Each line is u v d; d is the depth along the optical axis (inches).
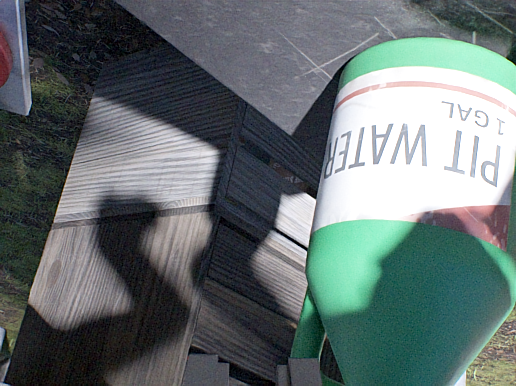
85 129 67.67
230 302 54.18
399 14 22.47
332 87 26.64
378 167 21.64
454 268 20.42
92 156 65.37
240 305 56.59
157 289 54.03
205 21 24.69
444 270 20.40
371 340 20.93
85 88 74.95
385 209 21.03
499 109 22.25
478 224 20.91
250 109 57.54
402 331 20.63
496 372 139.70
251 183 56.86
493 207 21.29
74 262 61.03
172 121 60.61
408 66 22.59
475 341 21.28
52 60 71.99
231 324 54.02
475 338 21.22
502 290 21.12
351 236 21.23
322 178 23.55
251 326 55.44
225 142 55.85
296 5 23.05
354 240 21.13
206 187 55.16
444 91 22.02
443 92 22.01
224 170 54.96
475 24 22.19
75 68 72.46
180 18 24.82
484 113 21.99
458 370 21.33
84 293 58.74
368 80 23.13
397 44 23.05
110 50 68.39
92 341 56.00
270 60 25.93
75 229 62.70
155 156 60.15
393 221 20.83
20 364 60.03
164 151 59.72
